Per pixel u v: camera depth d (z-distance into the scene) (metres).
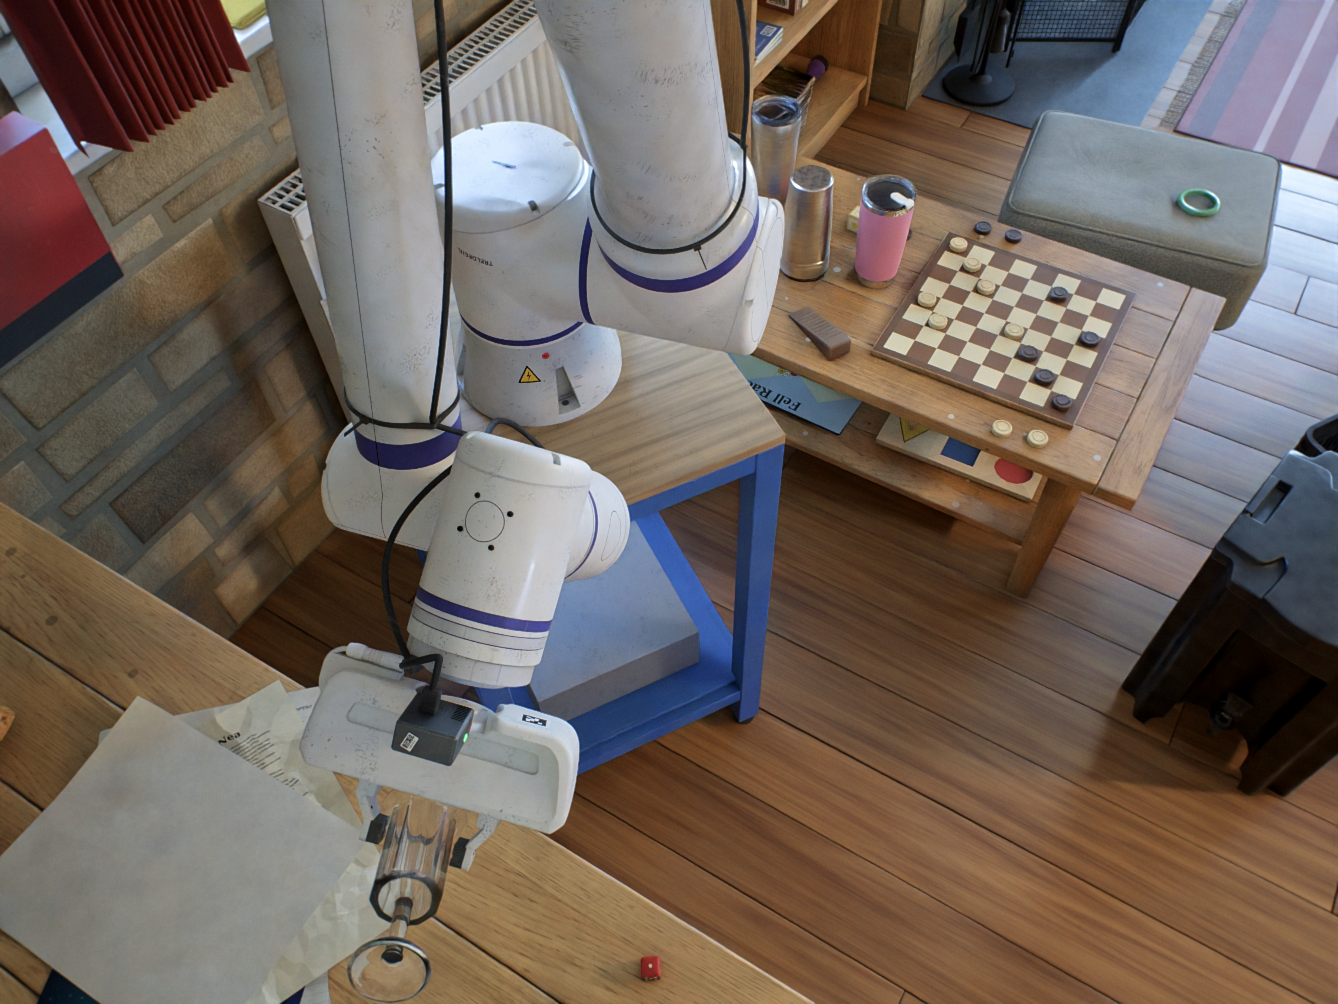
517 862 0.950
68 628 1.101
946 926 1.633
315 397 1.876
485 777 0.770
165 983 0.894
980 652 1.907
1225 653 1.637
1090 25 3.087
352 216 0.706
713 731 1.829
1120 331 1.785
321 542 2.072
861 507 2.101
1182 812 1.731
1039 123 2.262
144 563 1.687
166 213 1.459
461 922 0.921
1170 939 1.618
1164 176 2.126
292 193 1.545
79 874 0.949
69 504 1.517
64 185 1.215
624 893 0.933
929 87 2.924
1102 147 2.181
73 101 1.220
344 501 0.888
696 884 1.676
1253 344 2.339
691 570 1.857
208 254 1.546
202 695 1.053
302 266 1.604
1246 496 2.100
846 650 1.914
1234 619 1.519
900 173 2.715
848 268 1.889
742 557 1.434
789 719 1.837
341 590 2.008
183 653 1.081
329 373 1.822
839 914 1.646
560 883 0.939
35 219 1.203
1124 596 1.971
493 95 1.794
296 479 1.924
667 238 0.931
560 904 0.928
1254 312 2.397
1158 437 1.649
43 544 1.164
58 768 1.011
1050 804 1.742
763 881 1.677
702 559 2.035
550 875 0.943
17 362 1.360
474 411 1.254
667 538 1.898
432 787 0.771
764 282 1.070
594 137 0.812
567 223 1.043
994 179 2.693
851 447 2.010
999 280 1.845
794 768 1.787
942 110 2.869
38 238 1.217
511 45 1.780
